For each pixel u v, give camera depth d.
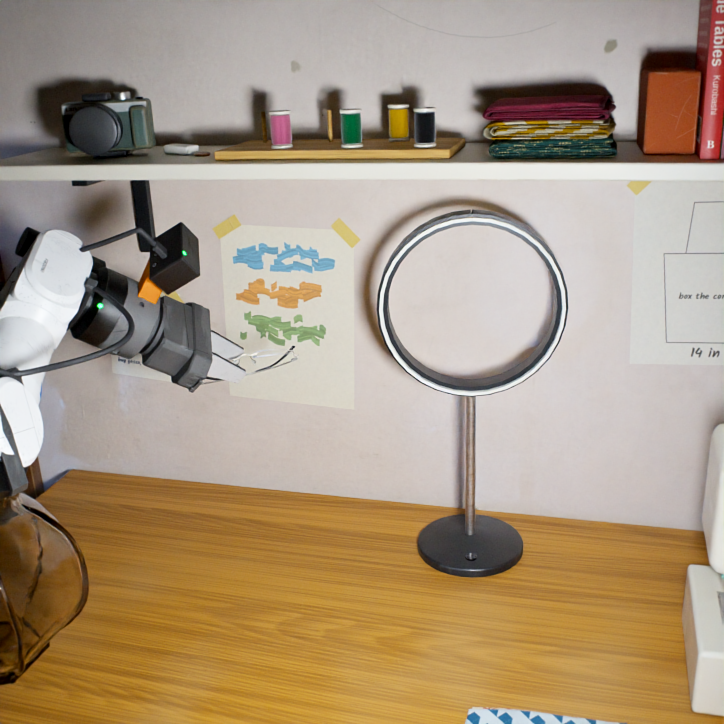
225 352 1.100
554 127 1.000
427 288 1.267
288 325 1.345
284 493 1.420
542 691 0.968
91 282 0.915
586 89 1.116
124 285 0.974
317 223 1.276
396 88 1.179
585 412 1.270
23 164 1.158
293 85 1.214
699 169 0.929
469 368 1.293
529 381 1.276
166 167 1.091
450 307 1.268
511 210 1.196
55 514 1.383
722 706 0.905
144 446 1.500
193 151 1.170
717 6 0.895
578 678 0.985
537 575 1.177
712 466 0.918
